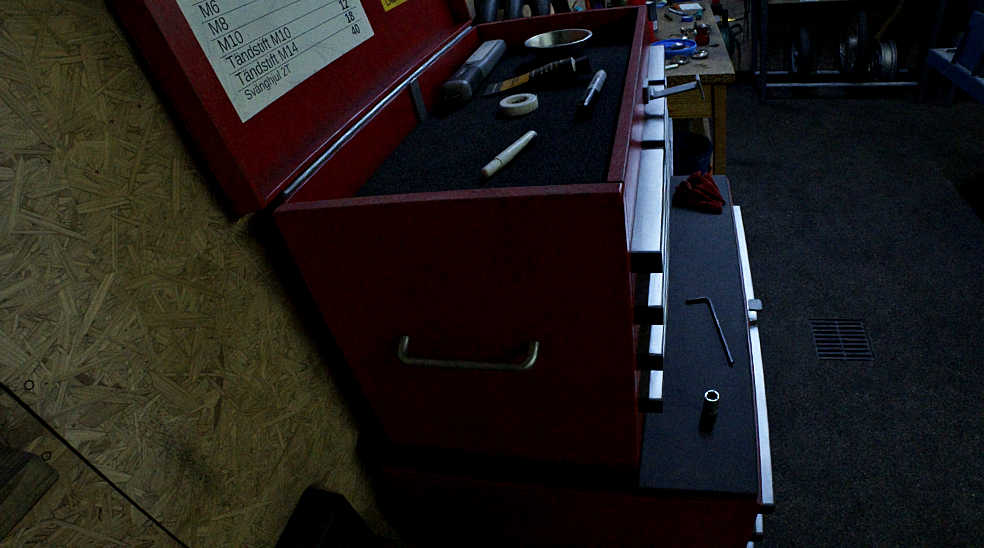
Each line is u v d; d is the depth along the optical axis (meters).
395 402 0.619
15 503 0.193
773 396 1.734
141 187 0.422
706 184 0.963
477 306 0.483
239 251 0.542
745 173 2.870
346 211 0.449
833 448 1.525
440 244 0.447
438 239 0.444
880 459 1.451
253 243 0.561
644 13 0.797
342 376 0.724
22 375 0.327
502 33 0.933
